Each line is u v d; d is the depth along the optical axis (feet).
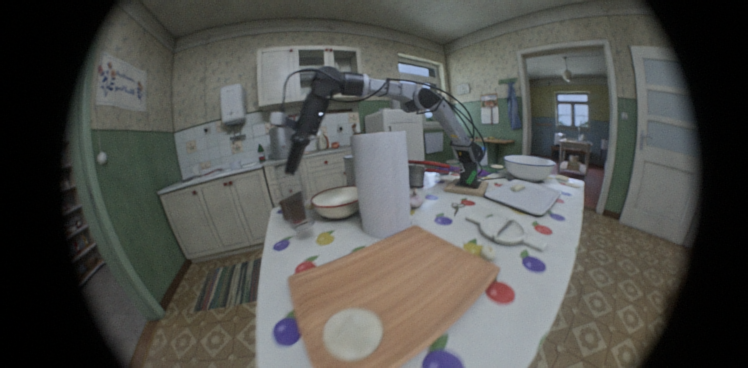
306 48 4.911
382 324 0.582
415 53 8.180
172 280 2.383
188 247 3.459
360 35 6.585
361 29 6.519
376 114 6.420
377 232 1.254
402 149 1.150
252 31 4.372
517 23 4.773
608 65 2.205
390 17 6.152
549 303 0.468
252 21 4.207
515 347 0.360
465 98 9.030
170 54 2.632
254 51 4.705
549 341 1.333
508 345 0.381
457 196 1.856
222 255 4.256
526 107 6.091
